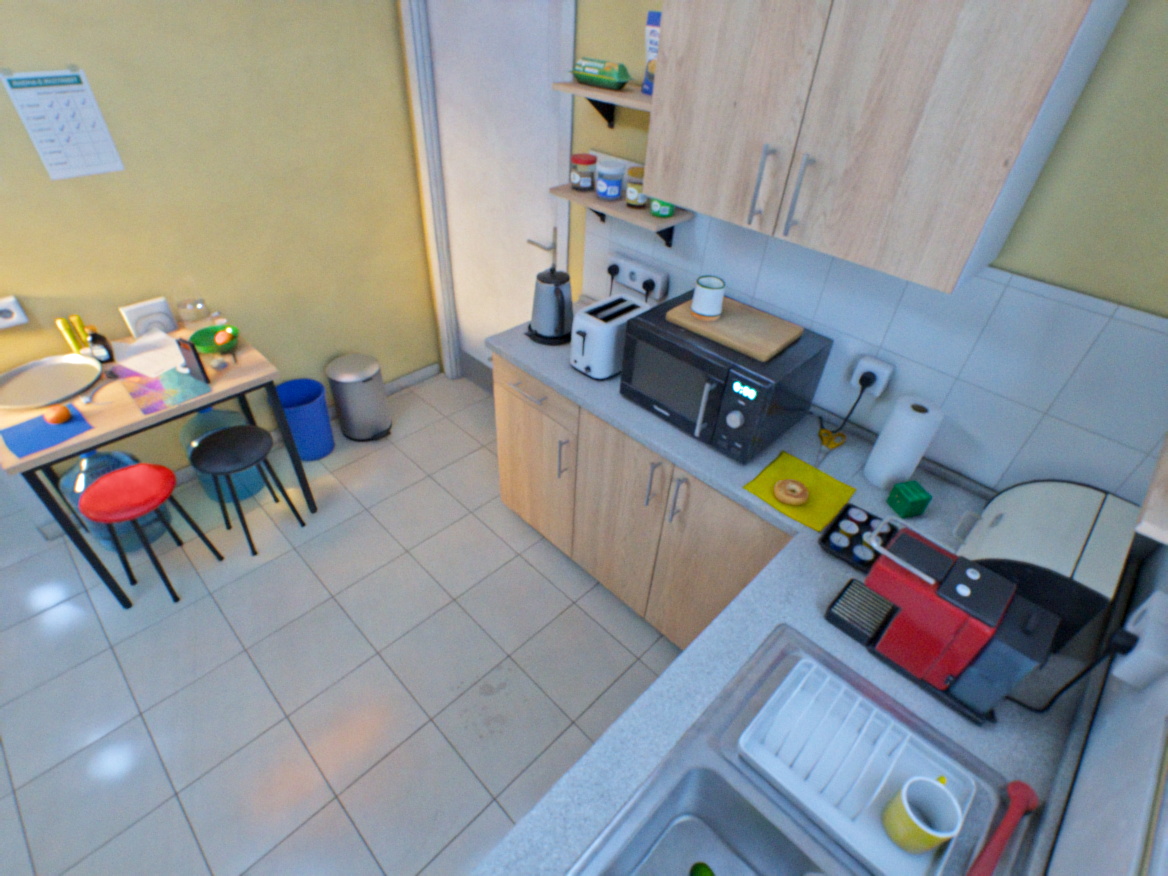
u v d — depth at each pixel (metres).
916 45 1.029
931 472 1.625
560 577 2.405
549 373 1.927
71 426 1.844
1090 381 1.300
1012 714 1.099
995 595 1.019
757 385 1.447
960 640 1.019
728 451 1.610
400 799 1.752
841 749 1.033
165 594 2.261
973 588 1.029
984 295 1.372
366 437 2.992
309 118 2.376
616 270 2.083
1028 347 1.355
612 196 1.853
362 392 2.829
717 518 1.656
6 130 1.799
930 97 1.047
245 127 2.235
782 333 1.594
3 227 1.896
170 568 2.354
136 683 1.988
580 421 1.922
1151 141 1.087
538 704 1.993
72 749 1.819
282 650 2.103
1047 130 1.069
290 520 2.578
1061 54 0.909
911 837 0.886
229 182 2.284
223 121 2.177
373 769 1.813
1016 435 1.452
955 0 0.968
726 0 1.218
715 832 1.074
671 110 1.411
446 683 2.036
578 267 2.308
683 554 1.839
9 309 1.984
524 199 2.448
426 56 2.460
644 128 1.830
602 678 2.075
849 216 1.230
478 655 2.122
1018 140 0.988
